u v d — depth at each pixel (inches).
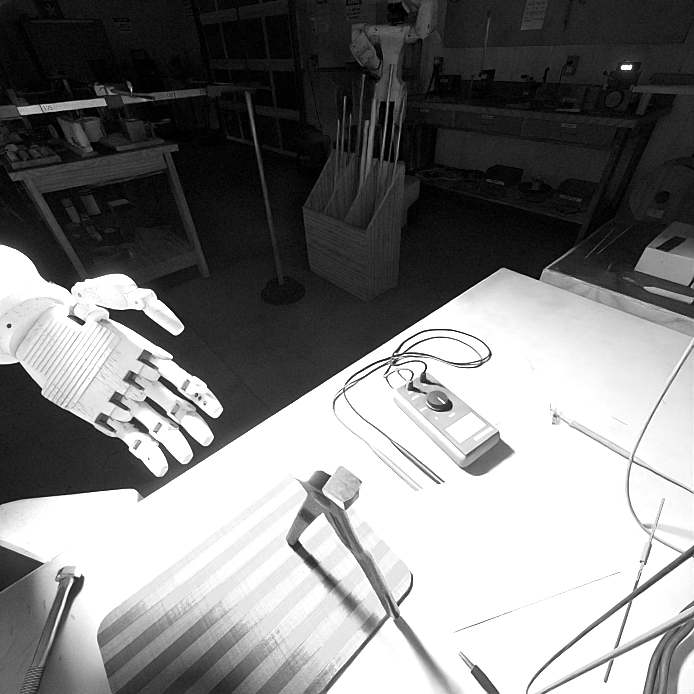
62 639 14.83
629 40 88.10
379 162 80.63
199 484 19.90
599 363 26.07
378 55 123.15
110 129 81.79
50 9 192.17
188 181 177.15
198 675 13.72
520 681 13.40
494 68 113.22
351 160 85.33
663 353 26.64
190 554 17.01
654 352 26.76
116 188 172.20
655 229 42.93
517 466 20.04
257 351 76.77
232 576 16.24
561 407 23.13
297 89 179.54
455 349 27.77
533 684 13.33
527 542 17.03
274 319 85.52
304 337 79.89
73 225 112.91
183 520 18.41
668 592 15.36
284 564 16.54
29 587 16.32
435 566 16.38
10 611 15.64
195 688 13.44
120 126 82.43
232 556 16.88
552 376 25.24
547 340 28.22
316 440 21.84
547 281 37.01
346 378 25.78
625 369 25.52
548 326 29.56
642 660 13.73
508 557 16.56
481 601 15.30
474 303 32.47
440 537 17.33
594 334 28.58
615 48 91.14
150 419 11.25
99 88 52.25
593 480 19.30
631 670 13.53
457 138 132.41
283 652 14.15
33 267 13.33
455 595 15.49
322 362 73.43
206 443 10.34
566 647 7.44
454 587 15.72
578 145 86.45
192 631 14.76
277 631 14.66
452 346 28.05
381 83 101.28
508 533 17.35
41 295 11.57
